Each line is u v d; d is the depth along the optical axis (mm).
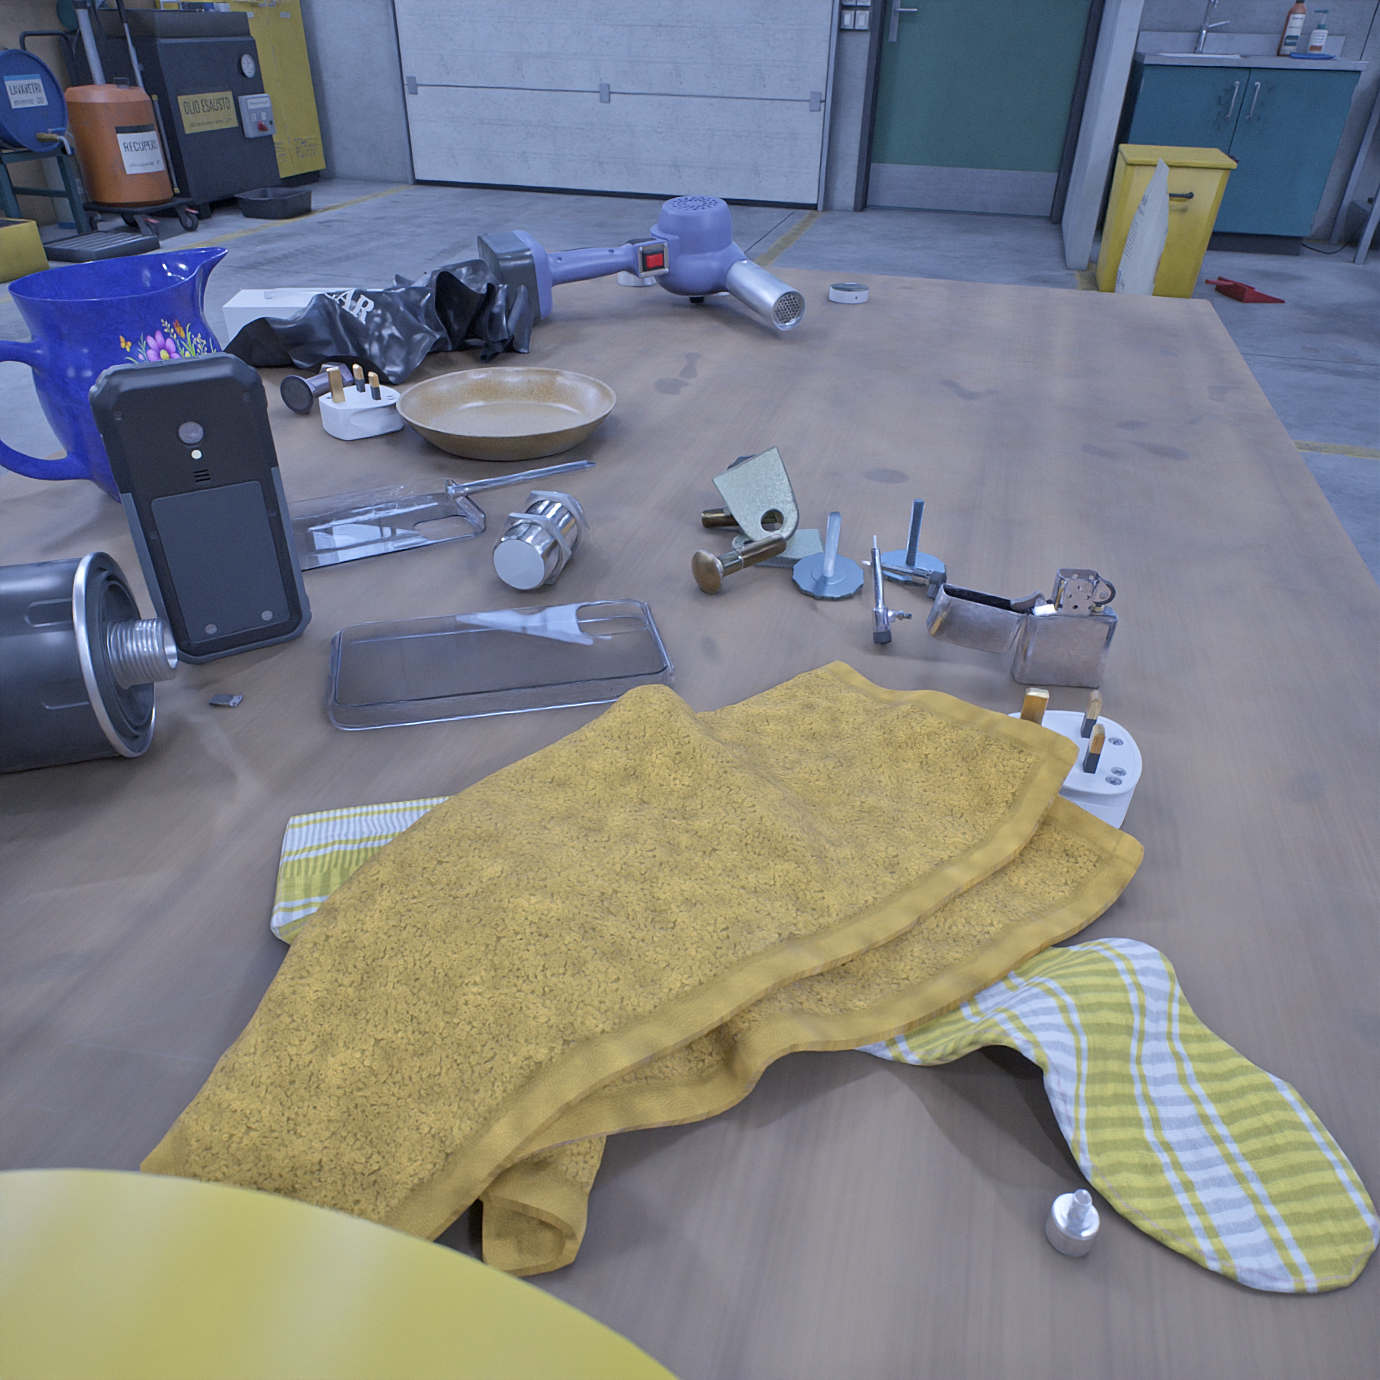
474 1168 249
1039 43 5719
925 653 485
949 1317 239
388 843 330
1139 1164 266
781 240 5452
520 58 6265
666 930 302
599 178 6508
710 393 803
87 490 626
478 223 5714
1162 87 5075
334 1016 284
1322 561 574
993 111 5945
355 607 512
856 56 5850
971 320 1005
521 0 6097
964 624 449
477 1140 253
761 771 390
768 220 5955
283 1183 258
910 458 695
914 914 328
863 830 364
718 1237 254
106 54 5249
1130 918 345
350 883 315
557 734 426
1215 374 869
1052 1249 253
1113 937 338
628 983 284
